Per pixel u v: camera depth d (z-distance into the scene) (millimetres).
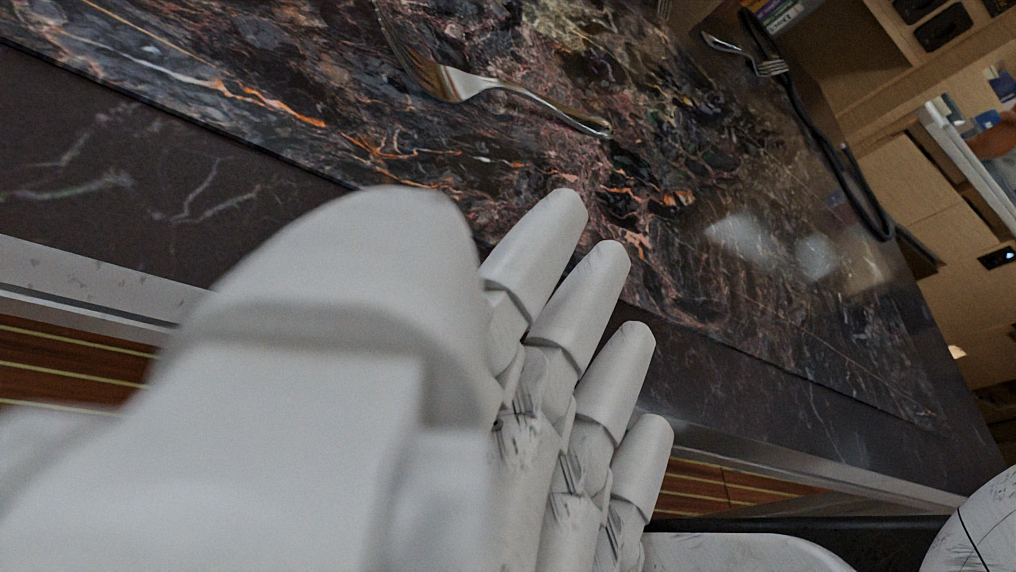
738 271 439
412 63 276
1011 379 2661
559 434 105
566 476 107
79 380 819
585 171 354
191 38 209
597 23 480
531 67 369
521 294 96
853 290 619
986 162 1490
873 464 449
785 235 552
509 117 325
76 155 168
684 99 538
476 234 262
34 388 782
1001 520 160
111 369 849
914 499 636
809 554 226
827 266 596
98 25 187
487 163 292
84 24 184
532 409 97
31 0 177
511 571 80
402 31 295
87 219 162
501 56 350
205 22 216
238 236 189
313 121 229
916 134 1294
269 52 230
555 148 343
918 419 565
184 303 181
